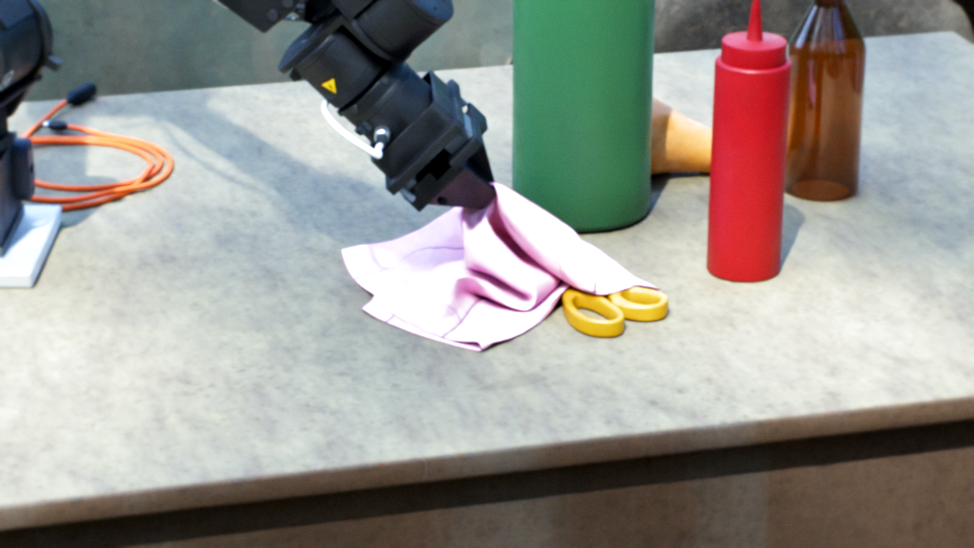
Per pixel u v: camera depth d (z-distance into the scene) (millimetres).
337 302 1912
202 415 1731
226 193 2125
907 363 1812
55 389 1769
